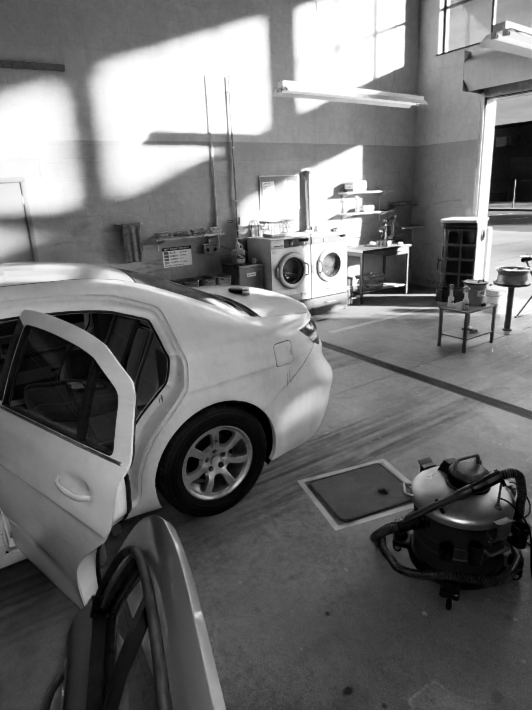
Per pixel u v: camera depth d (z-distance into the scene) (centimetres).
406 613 210.7
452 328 629.0
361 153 786.3
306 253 688.7
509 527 200.4
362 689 178.6
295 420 301.6
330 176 761.9
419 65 809.0
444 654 190.4
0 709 175.6
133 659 67.5
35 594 229.9
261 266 669.8
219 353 260.3
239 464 291.8
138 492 252.6
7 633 208.6
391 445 351.1
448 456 332.8
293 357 289.3
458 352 538.1
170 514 286.0
